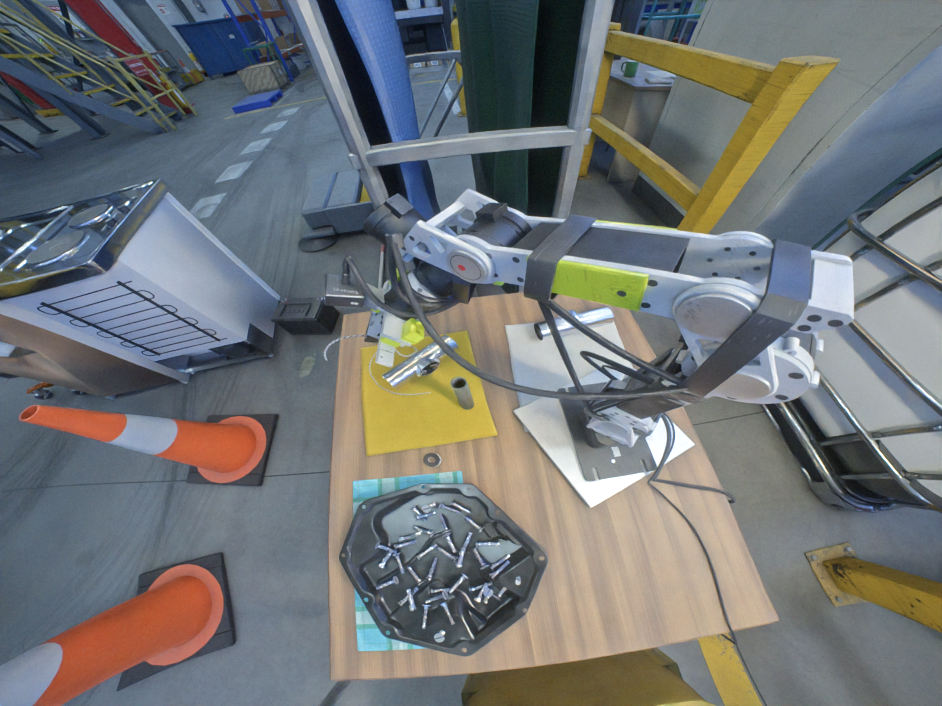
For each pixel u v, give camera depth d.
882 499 0.793
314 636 0.808
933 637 0.701
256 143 3.380
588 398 0.242
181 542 0.982
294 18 0.265
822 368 0.870
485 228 0.243
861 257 0.693
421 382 0.638
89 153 4.415
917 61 0.653
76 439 1.251
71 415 0.633
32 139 5.660
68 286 0.770
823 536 0.846
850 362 0.780
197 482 1.094
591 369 0.626
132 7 7.675
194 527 1.014
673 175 1.238
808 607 0.746
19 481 1.143
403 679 0.736
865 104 0.731
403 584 0.432
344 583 0.440
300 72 6.770
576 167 0.485
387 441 0.571
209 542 0.982
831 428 0.866
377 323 0.369
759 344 0.157
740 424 1.099
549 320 0.255
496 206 0.246
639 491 0.490
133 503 1.070
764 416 1.105
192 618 0.783
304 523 1.015
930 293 0.579
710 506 0.464
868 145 0.835
